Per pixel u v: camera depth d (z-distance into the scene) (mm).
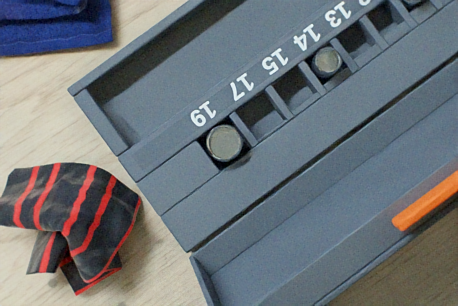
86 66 670
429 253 663
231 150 649
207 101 638
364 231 488
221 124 662
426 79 670
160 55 664
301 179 630
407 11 643
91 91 663
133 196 657
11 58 670
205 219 634
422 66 640
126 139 661
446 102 637
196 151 636
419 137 610
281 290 485
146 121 662
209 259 628
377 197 565
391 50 641
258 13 666
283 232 616
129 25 671
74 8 647
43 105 668
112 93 663
